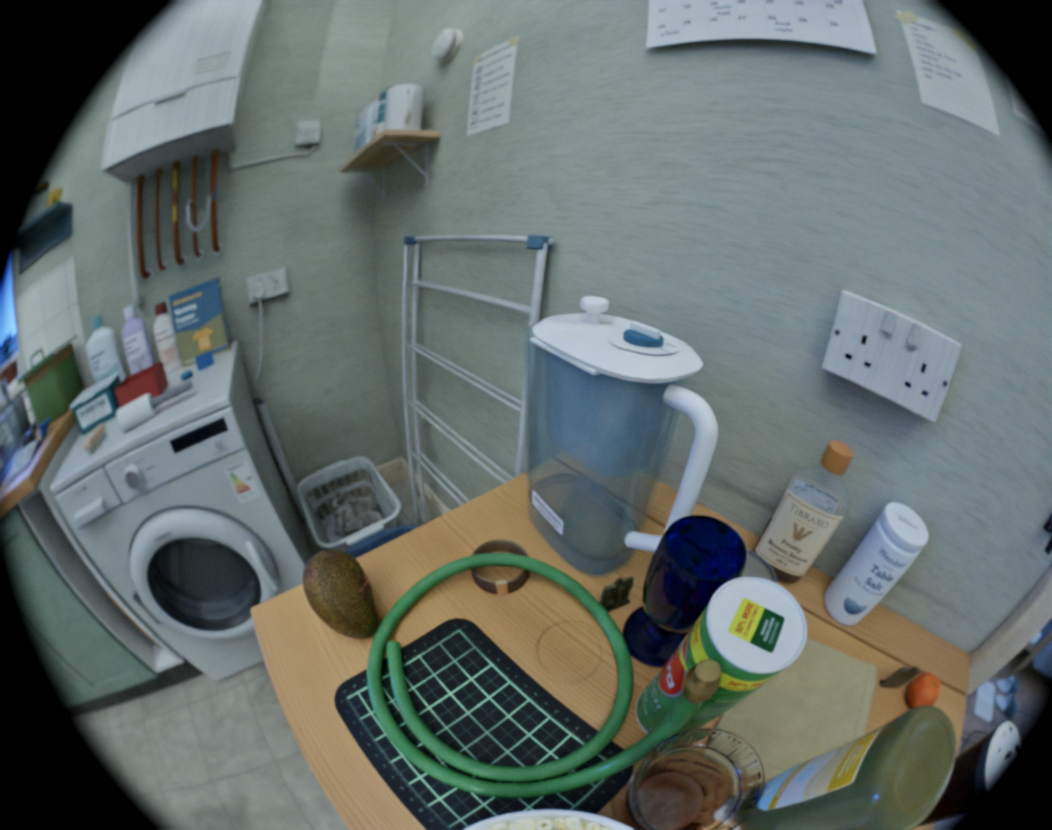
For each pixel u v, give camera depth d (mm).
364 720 212
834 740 173
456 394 957
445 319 877
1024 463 130
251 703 575
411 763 187
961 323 179
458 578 377
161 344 576
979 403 180
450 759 189
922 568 256
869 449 302
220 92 305
